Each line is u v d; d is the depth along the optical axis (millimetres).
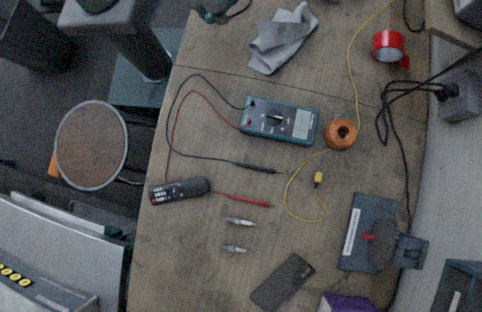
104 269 609
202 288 608
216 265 611
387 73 639
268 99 595
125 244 637
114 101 1243
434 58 633
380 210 606
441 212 521
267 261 612
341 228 616
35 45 1189
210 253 613
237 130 630
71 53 1549
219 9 421
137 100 1243
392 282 607
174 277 609
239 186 622
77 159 867
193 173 624
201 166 625
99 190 1517
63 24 645
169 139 629
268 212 619
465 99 446
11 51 1132
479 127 438
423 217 587
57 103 1550
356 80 637
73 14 645
